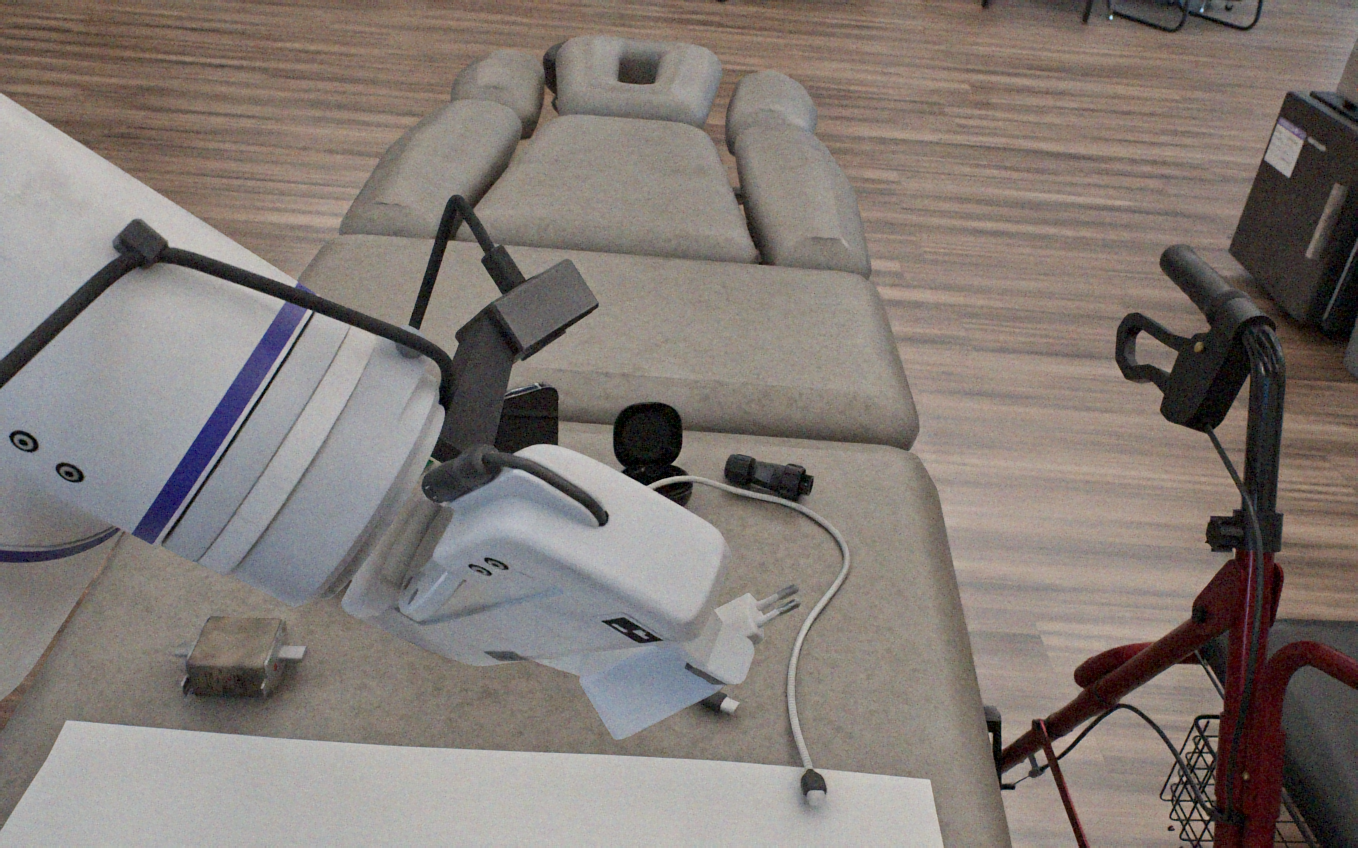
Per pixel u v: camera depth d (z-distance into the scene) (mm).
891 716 739
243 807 635
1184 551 1980
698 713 725
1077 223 3357
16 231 308
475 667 745
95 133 3364
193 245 340
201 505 337
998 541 1962
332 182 3173
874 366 1157
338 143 3455
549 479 318
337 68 4156
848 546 891
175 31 4422
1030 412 2360
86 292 304
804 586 842
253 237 2812
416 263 1279
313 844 619
